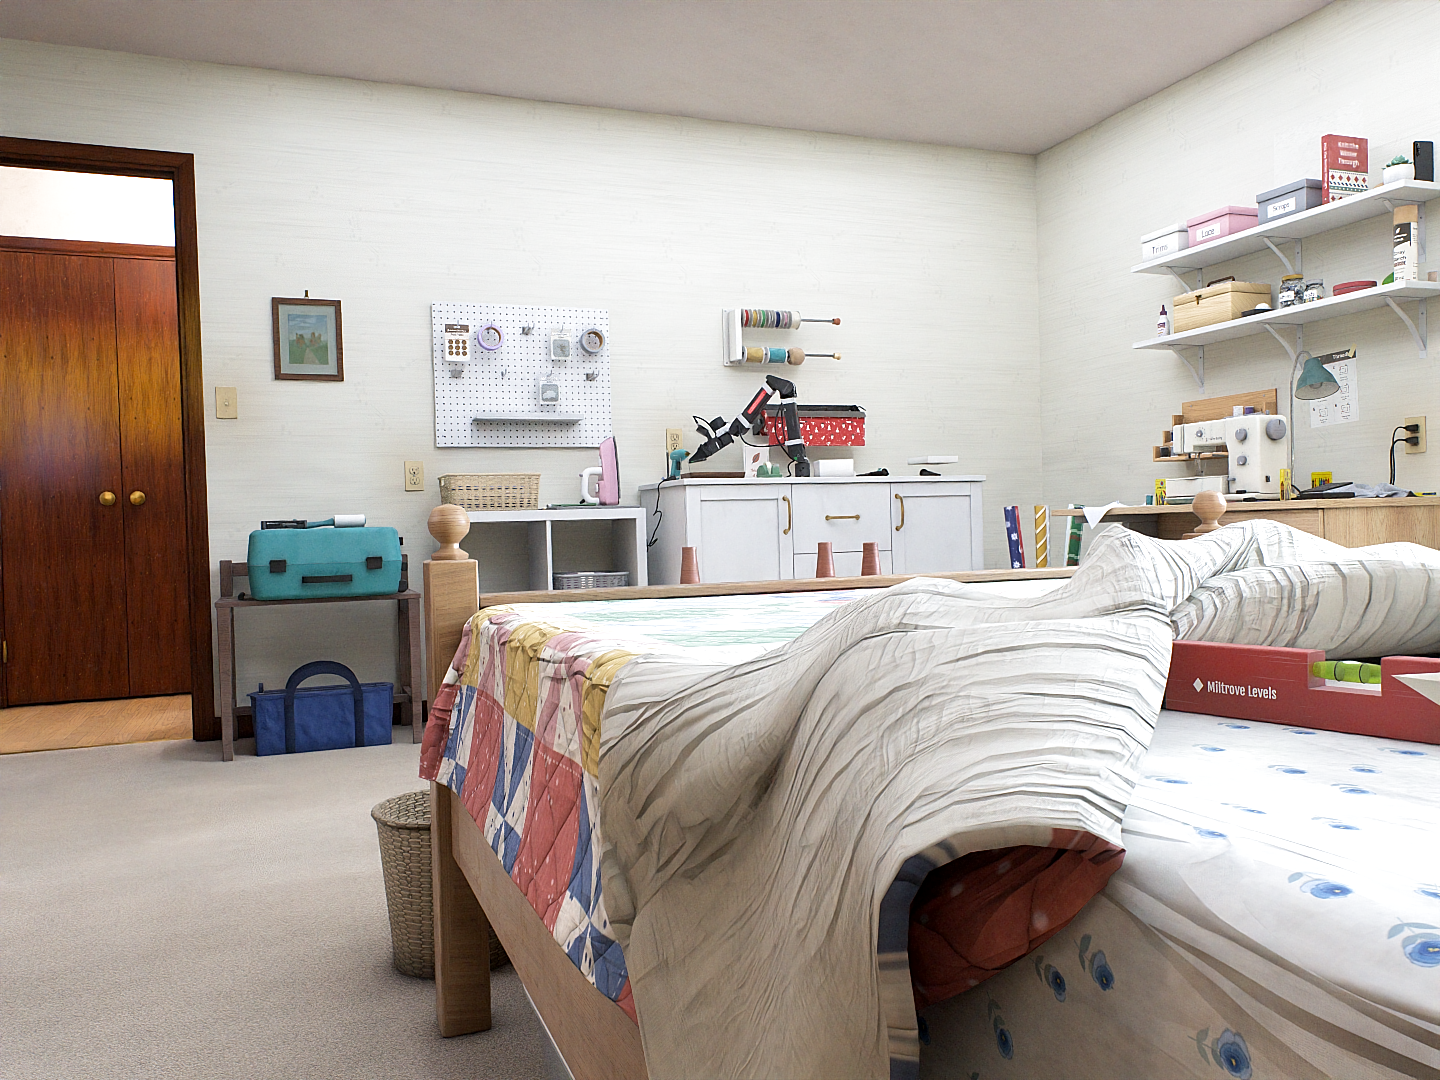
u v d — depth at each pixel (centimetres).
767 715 59.8
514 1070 151.9
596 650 97.2
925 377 518.2
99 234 523.1
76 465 520.1
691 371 477.2
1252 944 31.5
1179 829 37.8
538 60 415.4
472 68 421.0
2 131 387.4
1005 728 43.2
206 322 410.1
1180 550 73.4
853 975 43.9
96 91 397.4
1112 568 58.2
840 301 502.3
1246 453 373.2
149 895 232.4
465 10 374.6
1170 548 72.3
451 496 409.7
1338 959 29.3
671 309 473.9
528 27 388.3
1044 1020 40.7
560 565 457.3
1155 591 55.1
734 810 60.1
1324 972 29.4
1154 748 55.8
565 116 457.2
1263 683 61.8
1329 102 390.4
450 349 433.6
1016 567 461.8
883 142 509.7
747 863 60.6
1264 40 414.8
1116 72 442.5
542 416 442.3
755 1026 55.5
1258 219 393.0
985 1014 44.8
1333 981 29.1
